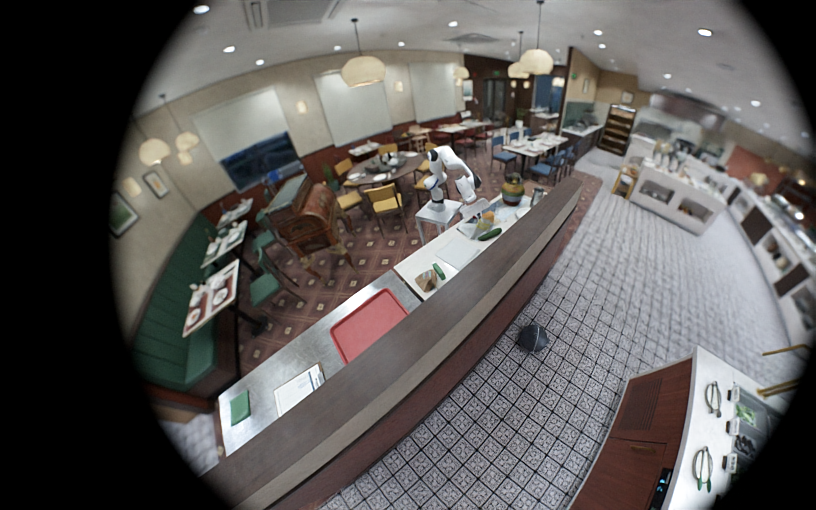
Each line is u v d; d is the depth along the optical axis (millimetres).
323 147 3505
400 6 1414
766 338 1020
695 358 639
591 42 2417
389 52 3378
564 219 1326
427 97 4761
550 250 1465
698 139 3832
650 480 387
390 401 509
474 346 1022
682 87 2020
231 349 1188
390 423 638
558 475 820
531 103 7497
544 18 1787
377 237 2758
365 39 2318
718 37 426
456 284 716
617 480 530
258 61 1560
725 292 1673
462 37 2913
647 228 2808
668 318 1607
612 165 5040
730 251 2247
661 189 3001
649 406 763
